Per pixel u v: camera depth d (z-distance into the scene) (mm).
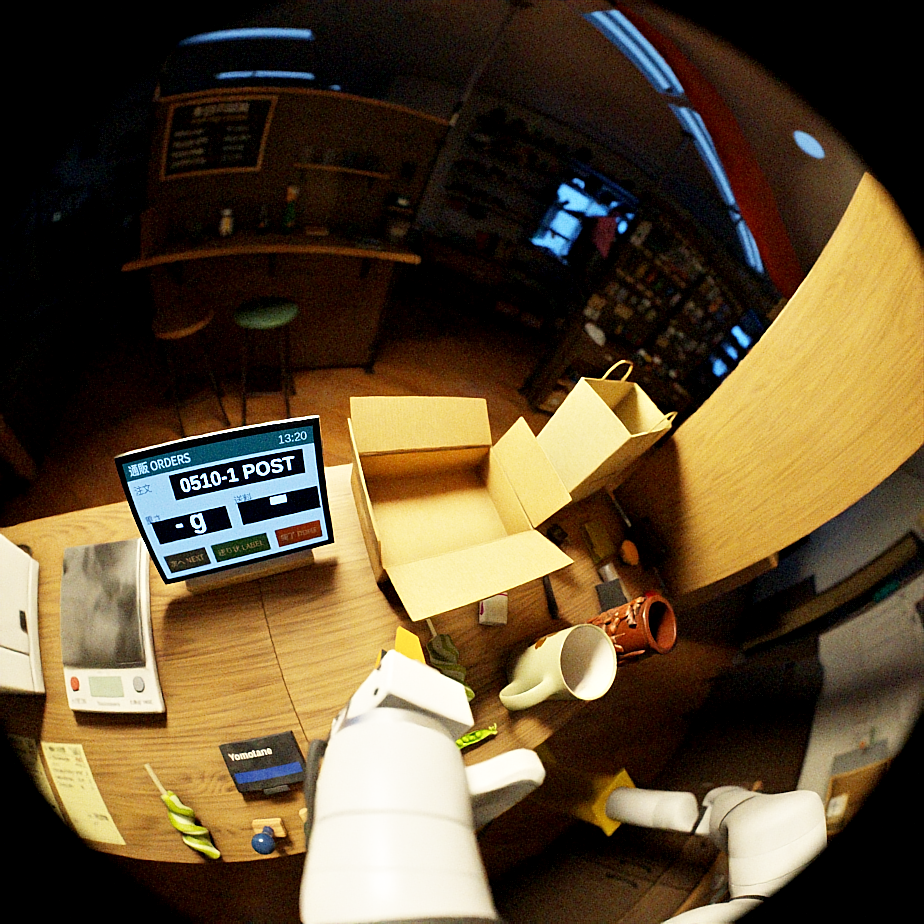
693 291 1649
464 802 84
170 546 248
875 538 867
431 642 355
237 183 648
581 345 1873
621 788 408
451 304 3201
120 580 215
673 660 1497
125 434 1011
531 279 2942
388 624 367
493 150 1739
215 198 648
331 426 1589
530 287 3021
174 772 138
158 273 748
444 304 3130
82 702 104
